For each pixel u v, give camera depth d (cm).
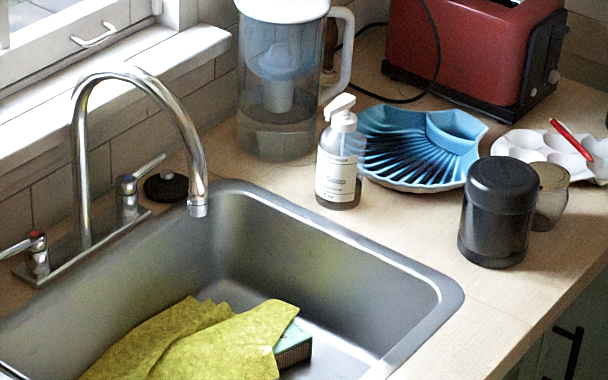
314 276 181.4
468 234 170.7
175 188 180.6
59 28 168.4
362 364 179.3
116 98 167.0
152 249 174.5
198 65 179.4
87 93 155.6
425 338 158.6
